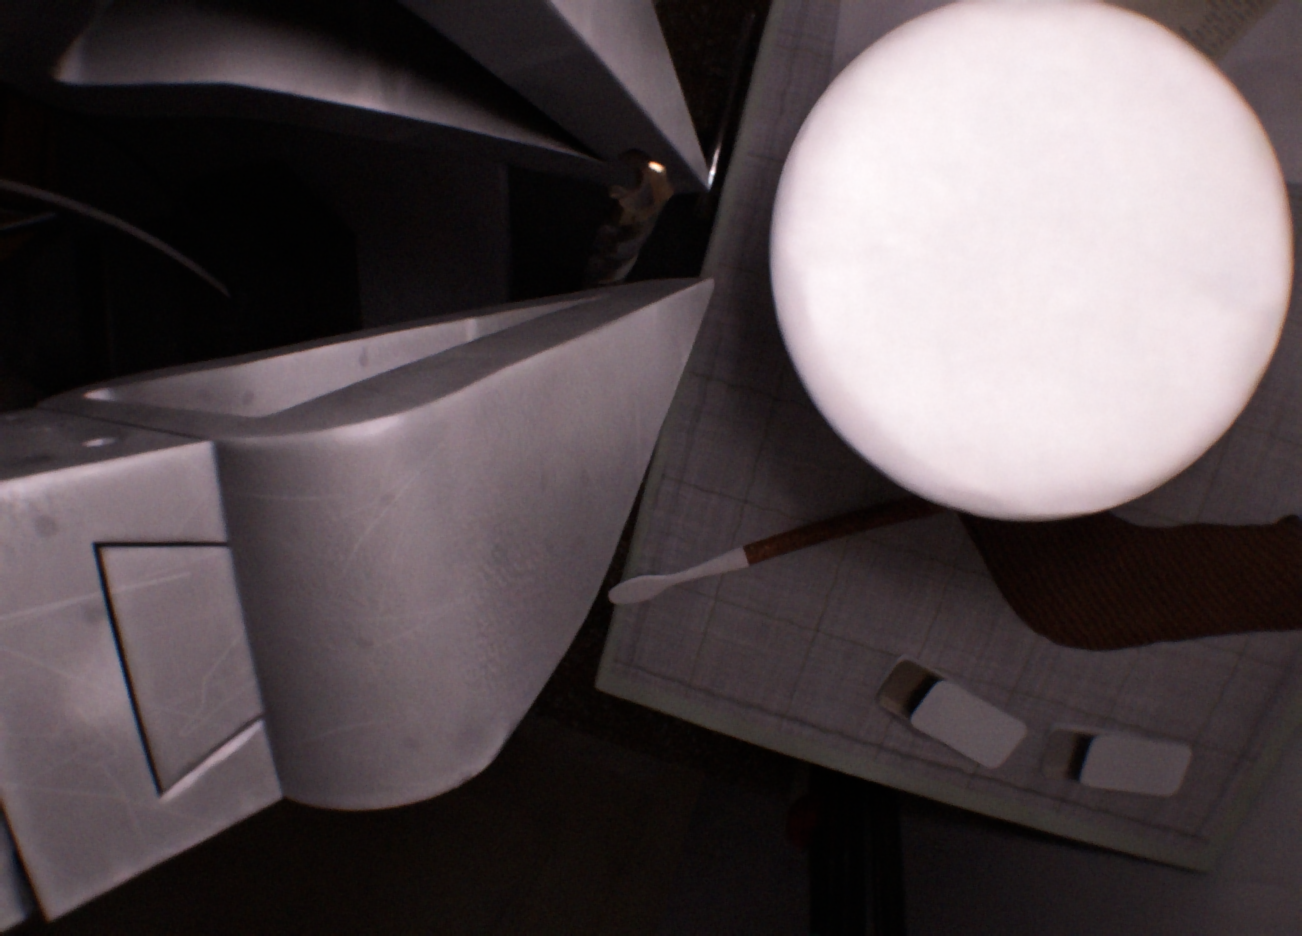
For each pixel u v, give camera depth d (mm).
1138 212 95
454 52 69
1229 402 95
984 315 104
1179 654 353
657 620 417
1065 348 102
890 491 373
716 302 374
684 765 1407
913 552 376
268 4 56
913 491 114
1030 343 103
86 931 796
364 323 497
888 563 380
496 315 77
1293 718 345
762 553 382
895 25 325
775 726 414
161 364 422
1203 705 355
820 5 332
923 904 818
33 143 807
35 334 339
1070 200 98
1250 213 89
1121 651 360
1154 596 347
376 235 482
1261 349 93
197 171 506
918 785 403
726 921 1062
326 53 60
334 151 477
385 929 955
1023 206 100
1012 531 358
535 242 1258
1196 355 95
